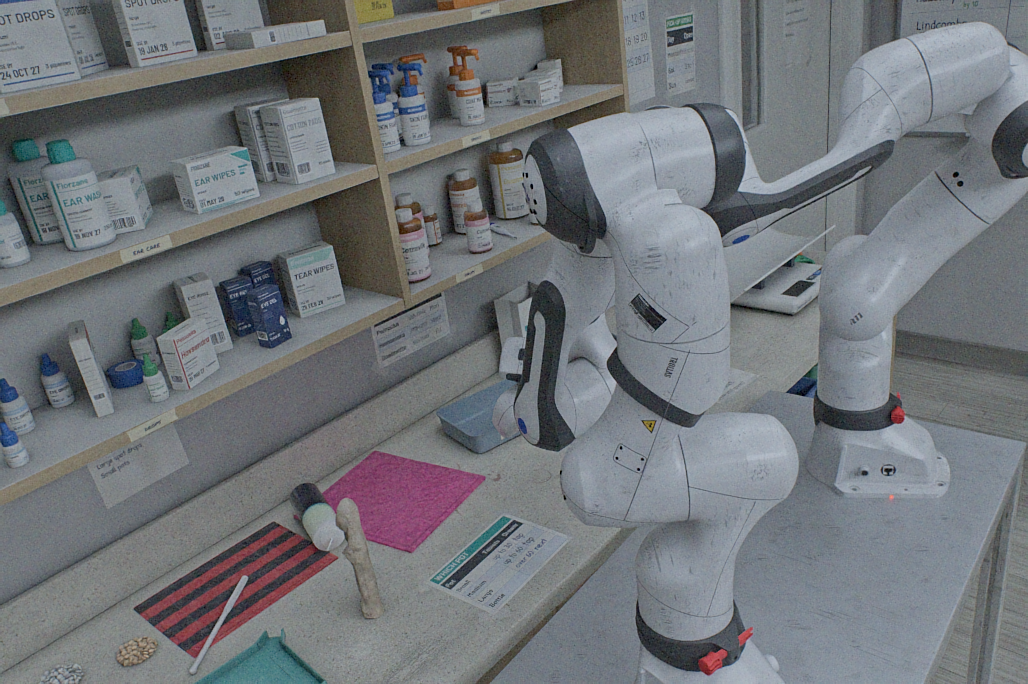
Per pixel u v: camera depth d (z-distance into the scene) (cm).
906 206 121.1
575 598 123.9
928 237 118.9
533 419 108.1
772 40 291.2
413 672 118.6
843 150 102.3
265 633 125.1
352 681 118.4
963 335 356.3
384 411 177.2
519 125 163.1
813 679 105.2
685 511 88.1
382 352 176.8
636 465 84.9
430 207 172.5
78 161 109.5
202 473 150.9
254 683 117.9
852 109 102.7
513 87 177.2
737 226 103.1
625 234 77.2
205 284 133.1
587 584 126.3
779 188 103.1
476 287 194.2
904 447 134.5
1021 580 242.8
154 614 137.0
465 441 170.5
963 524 127.6
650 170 77.7
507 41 185.5
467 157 183.2
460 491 157.2
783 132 310.6
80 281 128.3
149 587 143.9
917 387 346.7
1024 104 101.7
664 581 92.9
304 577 140.6
